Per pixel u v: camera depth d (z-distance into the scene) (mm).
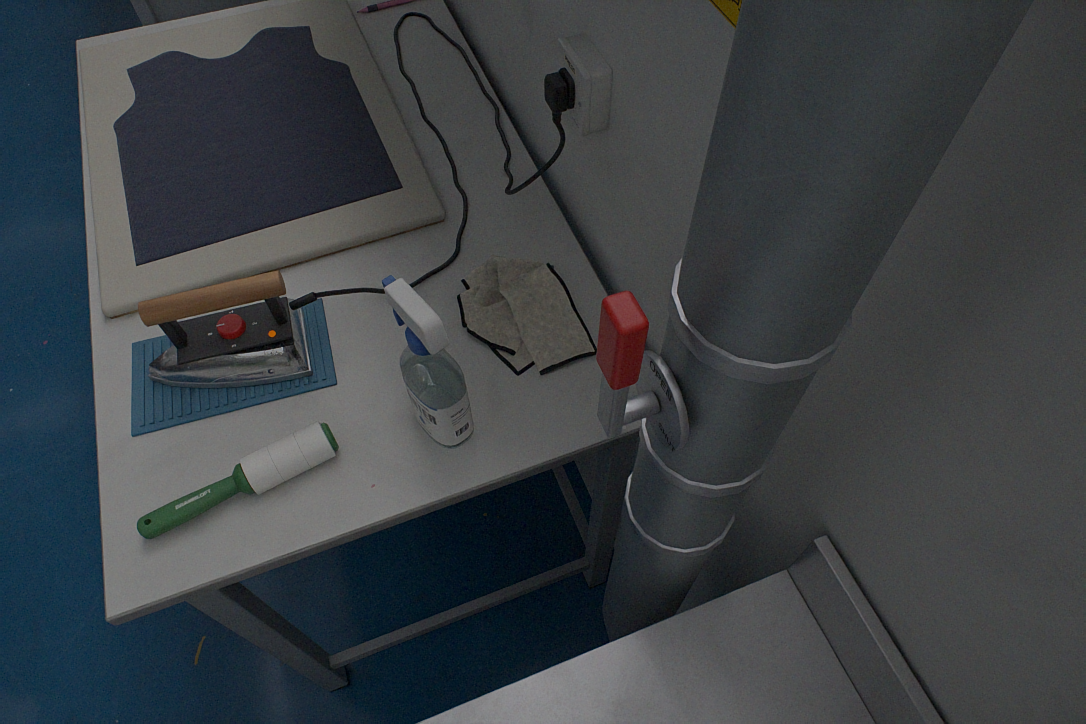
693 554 637
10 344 1963
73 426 1823
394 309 734
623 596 817
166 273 1022
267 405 930
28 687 1487
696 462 490
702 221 345
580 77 824
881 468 571
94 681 1493
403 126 1195
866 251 310
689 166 718
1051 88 345
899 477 552
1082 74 329
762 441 462
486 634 1539
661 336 938
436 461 885
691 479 513
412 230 1096
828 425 625
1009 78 364
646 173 822
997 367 429
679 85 686
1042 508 430
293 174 1131
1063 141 347
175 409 922
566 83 852
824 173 273
